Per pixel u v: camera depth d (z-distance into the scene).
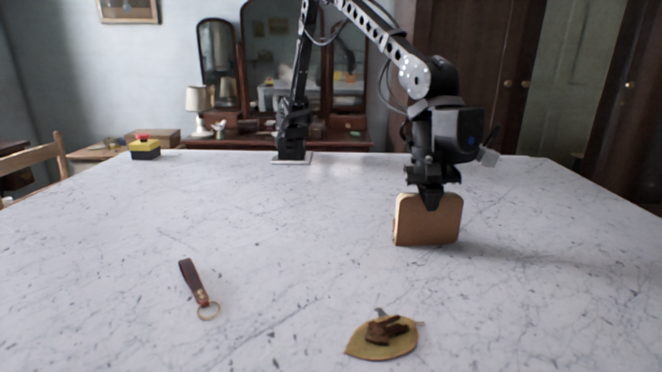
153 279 0.563
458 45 1.670
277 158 1.152
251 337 0.452
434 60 0.565
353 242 0.678
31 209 0.797
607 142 1.835
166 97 2.348
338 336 0.456
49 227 0.719
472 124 0.535
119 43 2.225
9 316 0.482
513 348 0.441
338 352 0.432
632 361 0.424
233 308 0.502
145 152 1.144
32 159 1.345
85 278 0.563
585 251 0.658
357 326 0.472
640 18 1.619
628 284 0.566
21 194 2.326
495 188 0.955
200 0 2.135
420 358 0.425
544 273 0.591
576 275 0.587
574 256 0.641
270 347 0.437
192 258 0.620
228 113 2.291
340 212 0.803
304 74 1.007
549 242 0.687
